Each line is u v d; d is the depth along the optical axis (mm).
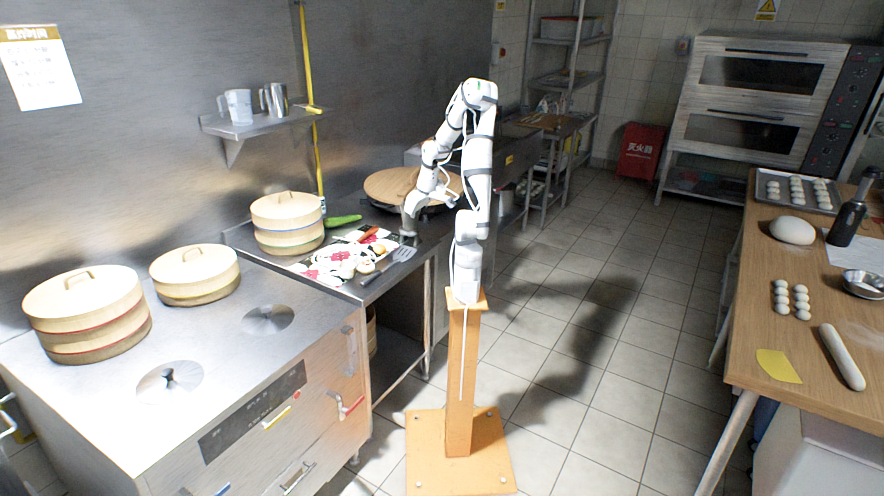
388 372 2205
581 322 2905
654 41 4698
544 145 5314
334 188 2521
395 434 2141
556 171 4462
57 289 1351
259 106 1962
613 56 4945
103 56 1457
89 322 1305
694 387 2444
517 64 4094
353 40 2343
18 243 1402
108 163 1551
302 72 2128
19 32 1274
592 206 4500
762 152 3892
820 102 3571
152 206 1714
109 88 1494
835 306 1674
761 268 1898
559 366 2558
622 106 5096
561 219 4224
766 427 1979
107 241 1614
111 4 1437
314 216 1923
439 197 1859
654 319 2950
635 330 2849
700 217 4335
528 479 1959
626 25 4769
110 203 1589
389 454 2049
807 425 1473
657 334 2820
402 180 2548
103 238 1601
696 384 2463
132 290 1397
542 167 4618
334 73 2295
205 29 1702
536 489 1921
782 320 1594
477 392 2378
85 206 1528
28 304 1308
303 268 1848
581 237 3921
